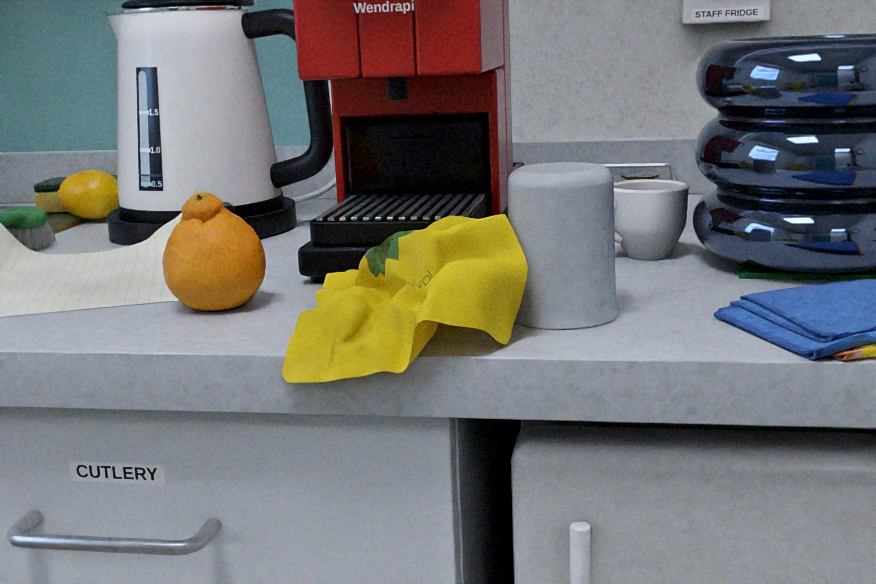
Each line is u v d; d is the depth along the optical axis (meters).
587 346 0.628
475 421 0.754
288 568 0.701
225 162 0.978
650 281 0.776
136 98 0.971
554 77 1.159
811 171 0.719
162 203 0.975
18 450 0.716
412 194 0.895
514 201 0.666
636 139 1.143
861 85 0.699
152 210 0.980
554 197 0.647
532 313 0.670
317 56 0.799
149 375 0.657
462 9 0.772
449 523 0.673
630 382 0.604
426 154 0.939
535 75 1.162
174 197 0.972
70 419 0.703
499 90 0.882
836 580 0.632
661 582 0.652
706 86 0.771
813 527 0.627
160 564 0.718
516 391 0.618
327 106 1.001
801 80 0.708
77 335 0.698
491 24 0.832
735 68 0.739
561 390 0.613
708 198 0.808
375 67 0.793
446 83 0.871
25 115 1.273
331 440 0.674
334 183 1.173
